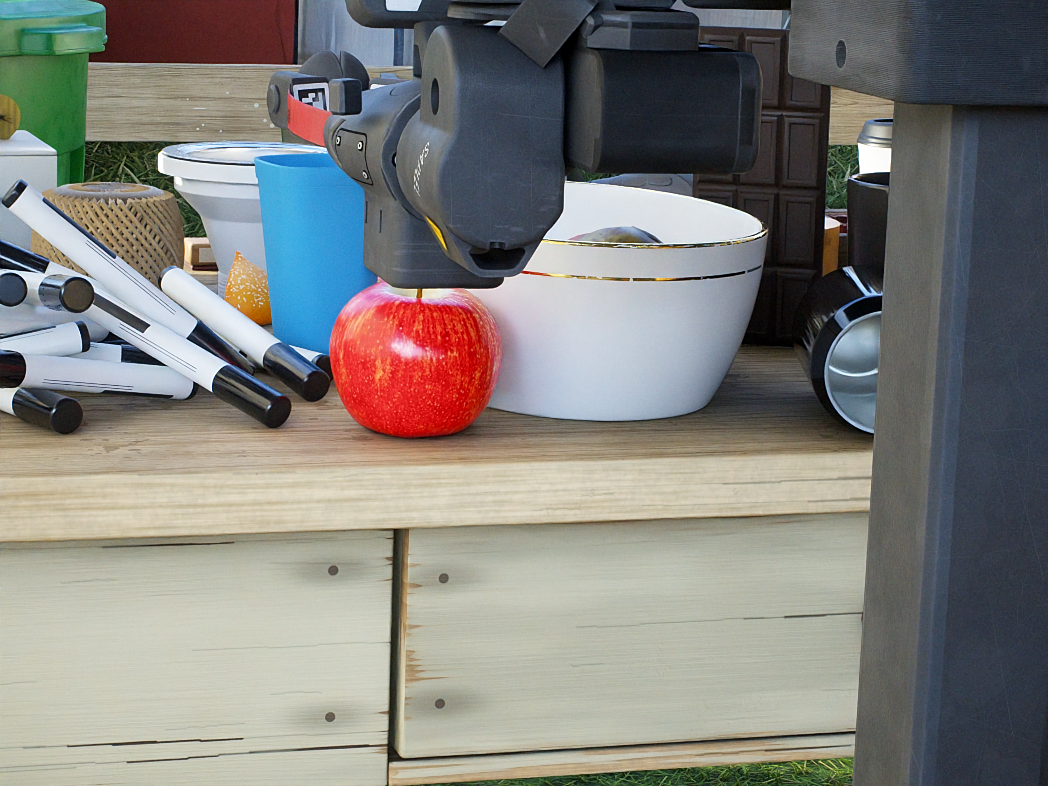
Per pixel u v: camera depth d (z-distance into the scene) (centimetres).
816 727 125.8
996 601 60.4
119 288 125.7
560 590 120.8
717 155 82.7
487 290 122.8
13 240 154.2
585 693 122.1
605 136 81.6
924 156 59.4
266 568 117.2
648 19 82.4
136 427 119.7
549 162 84.5
